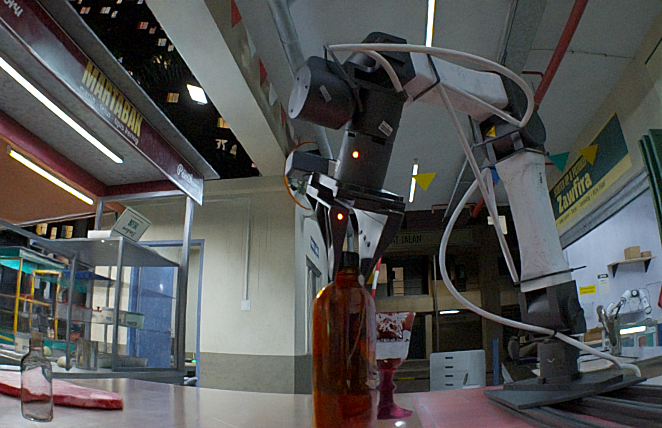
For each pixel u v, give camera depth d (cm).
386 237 44.4
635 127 263.5
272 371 354.1
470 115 58.4
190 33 211.4
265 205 405.1
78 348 137.1
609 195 321.6
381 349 58.2
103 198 240.8
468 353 551.3
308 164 53.0
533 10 211.5
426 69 48.9
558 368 47.1
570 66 274.7
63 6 105.5
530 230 52.4
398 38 47.8
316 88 40.5
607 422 31.1
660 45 203.8
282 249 388.6
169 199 424.8
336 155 442.8
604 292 509.9
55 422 34.6
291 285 376.6
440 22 248.6
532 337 53.3
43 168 289.6
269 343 362.7
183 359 202.7
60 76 116.9
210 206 414.3
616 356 110.9
